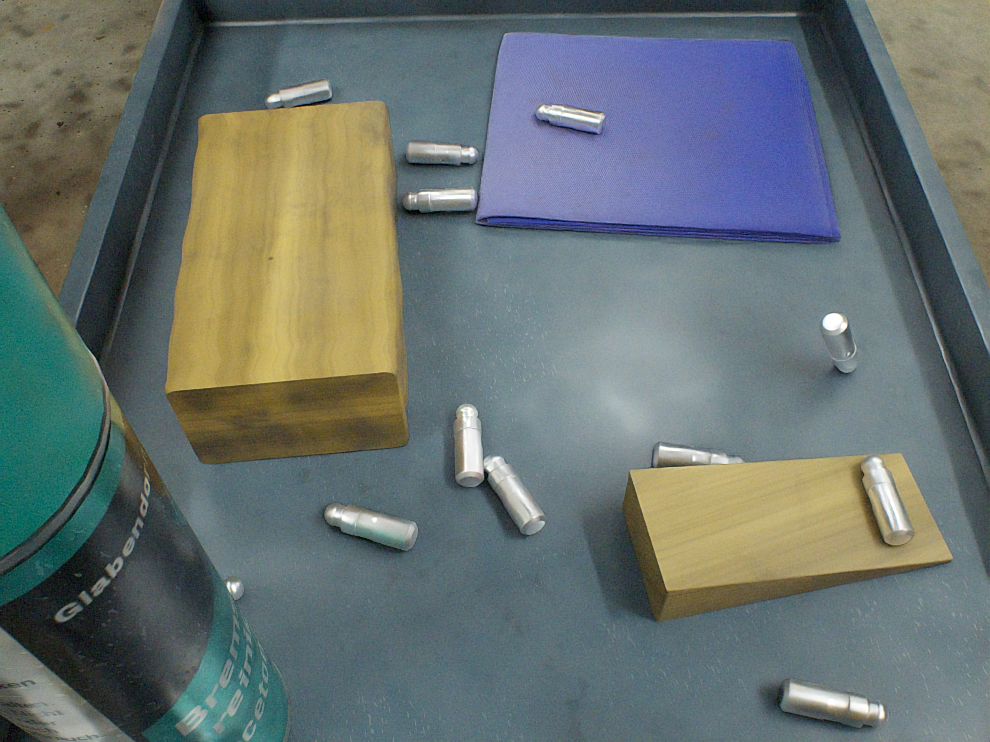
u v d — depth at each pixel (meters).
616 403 0.412
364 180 0.417
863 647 0.347
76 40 0.827
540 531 0.377
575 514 0.381
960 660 0.344
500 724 0.333
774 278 0.454
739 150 0.497
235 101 0.536
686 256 0.463
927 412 0.408
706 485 0.361
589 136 0.507
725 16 0.581
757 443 0.400
